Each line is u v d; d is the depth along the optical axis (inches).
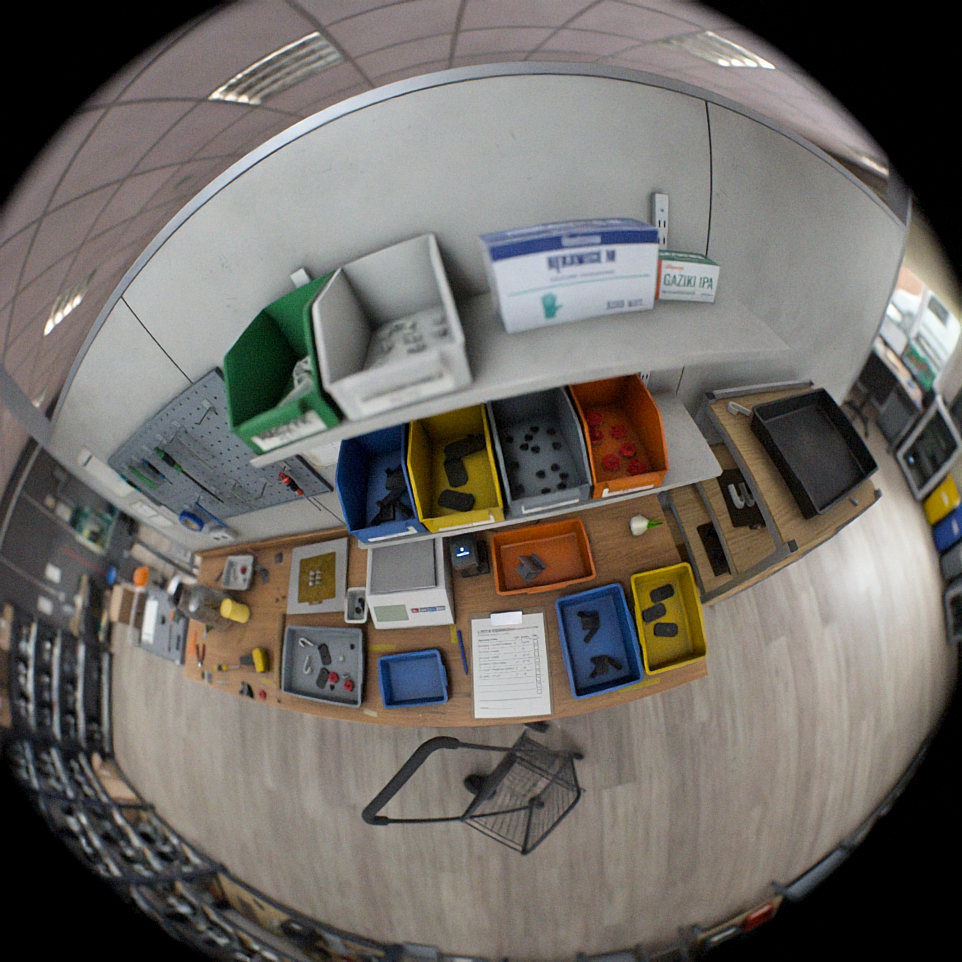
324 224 12.98
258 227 11.90
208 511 36.87
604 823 33.69
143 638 47.21
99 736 47.32
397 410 13.34
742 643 45.49
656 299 13.78
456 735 53.87
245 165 8.11
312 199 11.45
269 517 40.59
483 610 34.88
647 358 11.42
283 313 16.58
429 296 17.46
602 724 47.76
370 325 18.46
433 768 50.16
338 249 14.55
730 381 24.39
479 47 21.24
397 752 53.58
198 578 49.60
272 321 16.85
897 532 29.27
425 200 12.74
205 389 20.42
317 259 14.81
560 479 23.51
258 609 42.22
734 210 10.21
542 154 10.28
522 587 35.03
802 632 38.89
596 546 35.28
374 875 32.10
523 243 10.66
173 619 47.57
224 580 45.70
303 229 12.91
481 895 26.47
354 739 56.71
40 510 65.11
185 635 45.01
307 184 10.56
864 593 31.60
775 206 8.19
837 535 44.32
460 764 49.78
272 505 36.57
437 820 26.24
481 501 24.32
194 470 28.94
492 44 19.75
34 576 51.35
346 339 14.35
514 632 32.48
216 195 9.00
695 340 11.38
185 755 54.52
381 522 25.67
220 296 14.90
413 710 30.03
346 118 7.58
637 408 22.43
